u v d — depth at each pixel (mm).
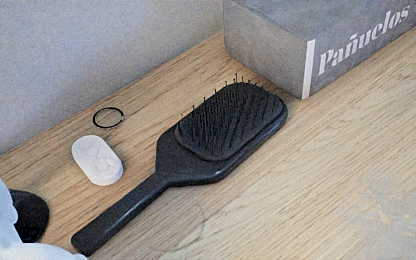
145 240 440
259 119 510
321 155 496
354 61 573
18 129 529
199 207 460
